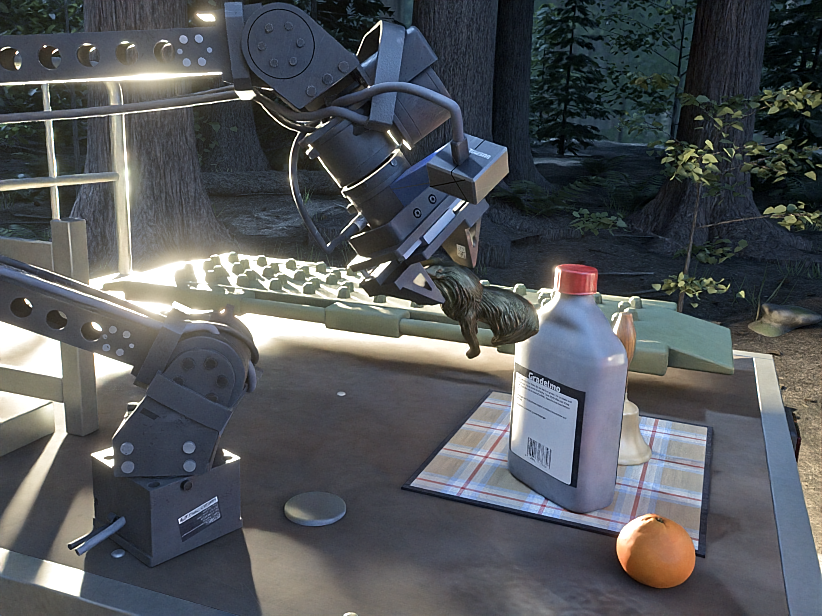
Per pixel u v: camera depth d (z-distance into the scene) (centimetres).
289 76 58.3
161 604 59.0
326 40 58.0
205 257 415.1
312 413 96.7
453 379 110.9
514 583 63.3
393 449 87.3
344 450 86.6
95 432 89.1
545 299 117.6
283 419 94.6
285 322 137.1
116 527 65.1
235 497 68.8
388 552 67.0
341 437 90.0
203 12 58.1
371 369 113.9
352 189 62.2
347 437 90.0
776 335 346.7
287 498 75.6
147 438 63.1
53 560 64.4
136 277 133.7
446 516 73.3
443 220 63.6
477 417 96.6
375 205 62.3
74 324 62.6
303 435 90.2
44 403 97.1
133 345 63.6
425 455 86.1
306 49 58.0
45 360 112.9
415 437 90.7
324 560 65.5
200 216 415.6
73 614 60.1
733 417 100.8
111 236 399.6
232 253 144.6
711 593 63.2
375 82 58.3
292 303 121.5
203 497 66.1
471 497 76.5
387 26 58.4
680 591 63.3
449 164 54.5
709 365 101.6
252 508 73.5
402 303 118.4
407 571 64.4
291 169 62.4
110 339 63.2
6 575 62.1
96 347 63.3
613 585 63.6
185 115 405.1
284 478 79.6
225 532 68.7
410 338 130.2
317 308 115.5
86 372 86.9
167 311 67.3
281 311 117.3
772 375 117.9
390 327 111.5
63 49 57.6
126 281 126.6
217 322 67.0
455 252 68.2
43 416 87.1
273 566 64.4
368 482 79.4
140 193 392.3
